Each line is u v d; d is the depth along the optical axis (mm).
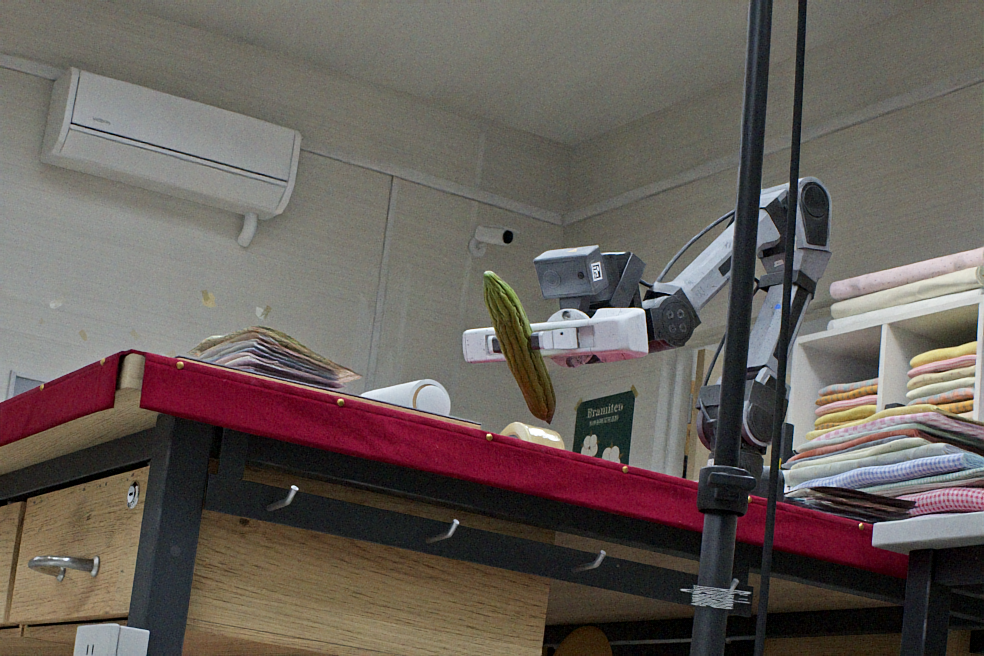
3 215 5982
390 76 6547
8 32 6031
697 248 6171
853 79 5585
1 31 6020
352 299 6519
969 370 4533
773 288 2252
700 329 6075
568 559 1832
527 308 6835
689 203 6254
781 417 1392
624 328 1944
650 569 1875
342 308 6499
